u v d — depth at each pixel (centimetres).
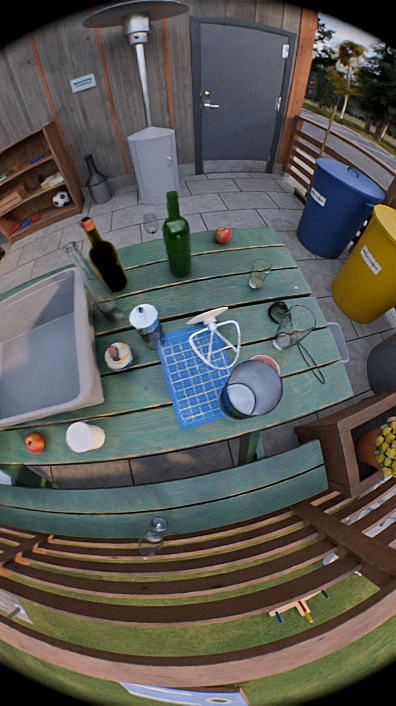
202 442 52.7
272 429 123.1
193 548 74.9
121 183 211.9
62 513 69.4
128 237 179.8
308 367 58.6
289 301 66.0
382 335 142.7
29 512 67.4
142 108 122.7
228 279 69.0
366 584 70.2
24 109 69.4
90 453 51.5
